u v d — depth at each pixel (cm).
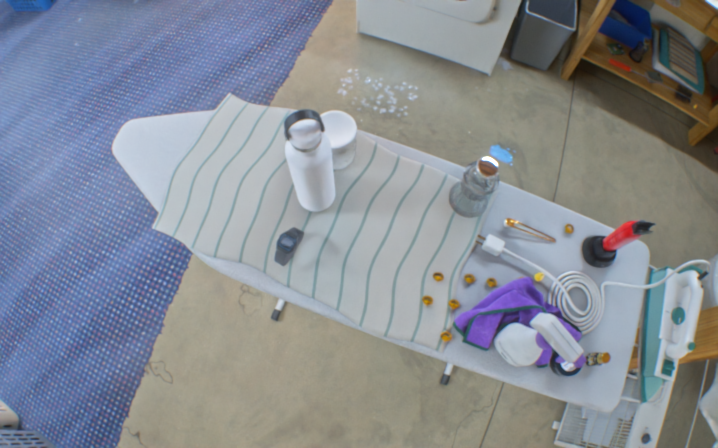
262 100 198.4
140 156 90.7
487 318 76.7
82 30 217.3
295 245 79.0
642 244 85.6
